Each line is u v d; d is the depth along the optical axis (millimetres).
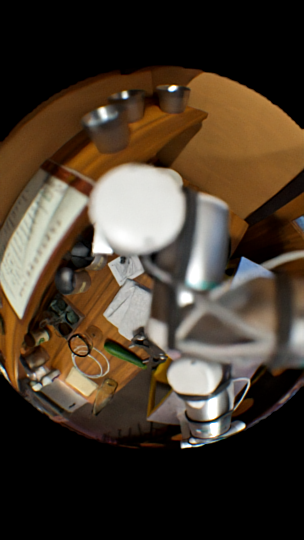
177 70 103
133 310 533
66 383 514
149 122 236
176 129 230
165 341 162
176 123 233
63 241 198
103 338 557
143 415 1210
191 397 174
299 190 268
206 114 246
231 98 164
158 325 181
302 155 163
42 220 202
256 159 323
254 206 512
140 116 223
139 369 534
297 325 77
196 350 134
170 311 168
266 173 339
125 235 138
